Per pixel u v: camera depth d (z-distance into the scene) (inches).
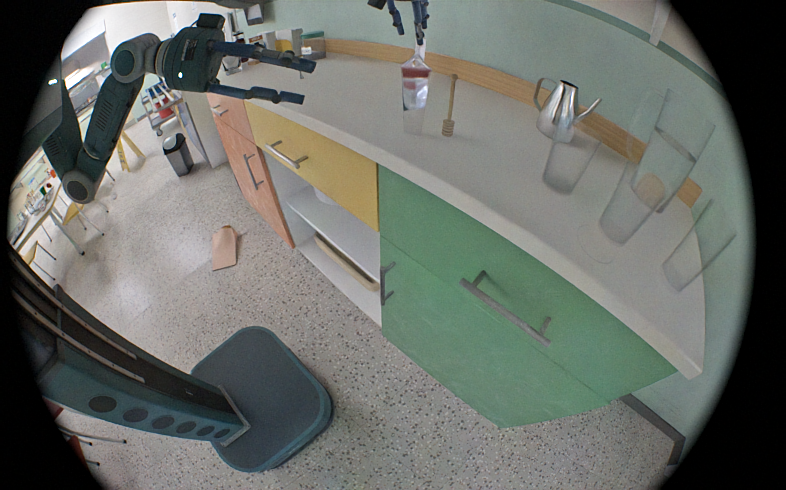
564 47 17.04
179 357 39.16
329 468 29.75
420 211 17.30
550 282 12.48
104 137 10.69
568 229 11.77
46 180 51.53
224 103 34.68
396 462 30.59
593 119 18.28
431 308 23.86
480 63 24.65
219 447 22.84
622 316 9.24
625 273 9.88
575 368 13.88
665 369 7.94
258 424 25.70
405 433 33.61
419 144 16.36
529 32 18.50
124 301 45.44
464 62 24.51
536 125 18.95
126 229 61.22
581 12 13.37
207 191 70.28
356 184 20.96
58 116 5.40
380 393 37.86
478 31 22.11
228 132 41.45
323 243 48.54
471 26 22.20
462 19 22.24
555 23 16.00
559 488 23.78
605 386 12.25
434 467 29.78
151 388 13.45
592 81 17.11
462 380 28.86
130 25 83.09
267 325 44.97
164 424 13.92
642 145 15.55
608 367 11.51
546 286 12.83
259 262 53.92
